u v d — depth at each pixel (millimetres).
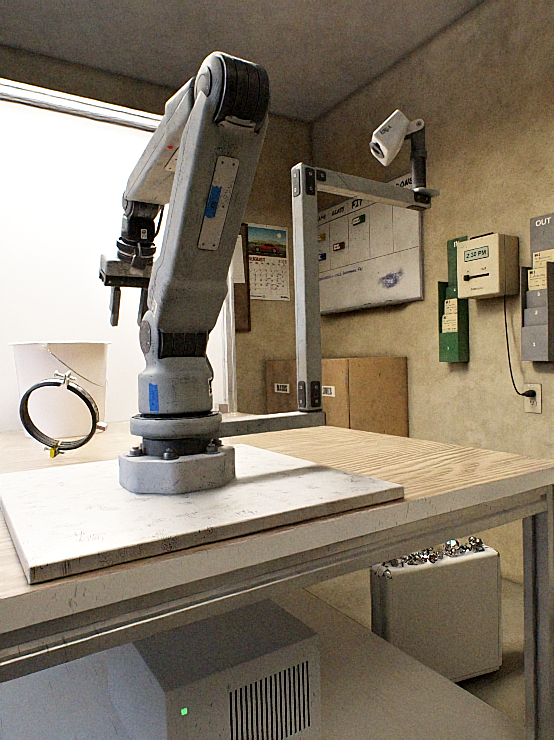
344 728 1018
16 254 1614
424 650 1456
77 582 477
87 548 508
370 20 2291
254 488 726
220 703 870
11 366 1610
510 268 2067
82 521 596
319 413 874
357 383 2480
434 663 1468
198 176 611
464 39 2279
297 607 1518
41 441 1093
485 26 2187
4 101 1592
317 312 874
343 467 935
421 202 1019
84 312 1724
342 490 702
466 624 1505
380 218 2756
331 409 2551
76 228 1708
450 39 2343
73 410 1423
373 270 2819
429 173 2477
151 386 739
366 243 2859
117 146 1776
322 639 1342
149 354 754
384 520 683
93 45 2414
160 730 845
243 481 770
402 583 1426
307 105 3044
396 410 2612
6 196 1598
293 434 1360
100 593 489
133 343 1812
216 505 646
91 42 2391
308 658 967
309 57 2559
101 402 1503
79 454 1149
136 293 1816
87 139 1724
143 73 2659
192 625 1025
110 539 532
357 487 715
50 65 2497
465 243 2153
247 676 897
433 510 733
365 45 2474
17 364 1427
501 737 982
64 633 491
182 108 632
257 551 580
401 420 2631
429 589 1458
